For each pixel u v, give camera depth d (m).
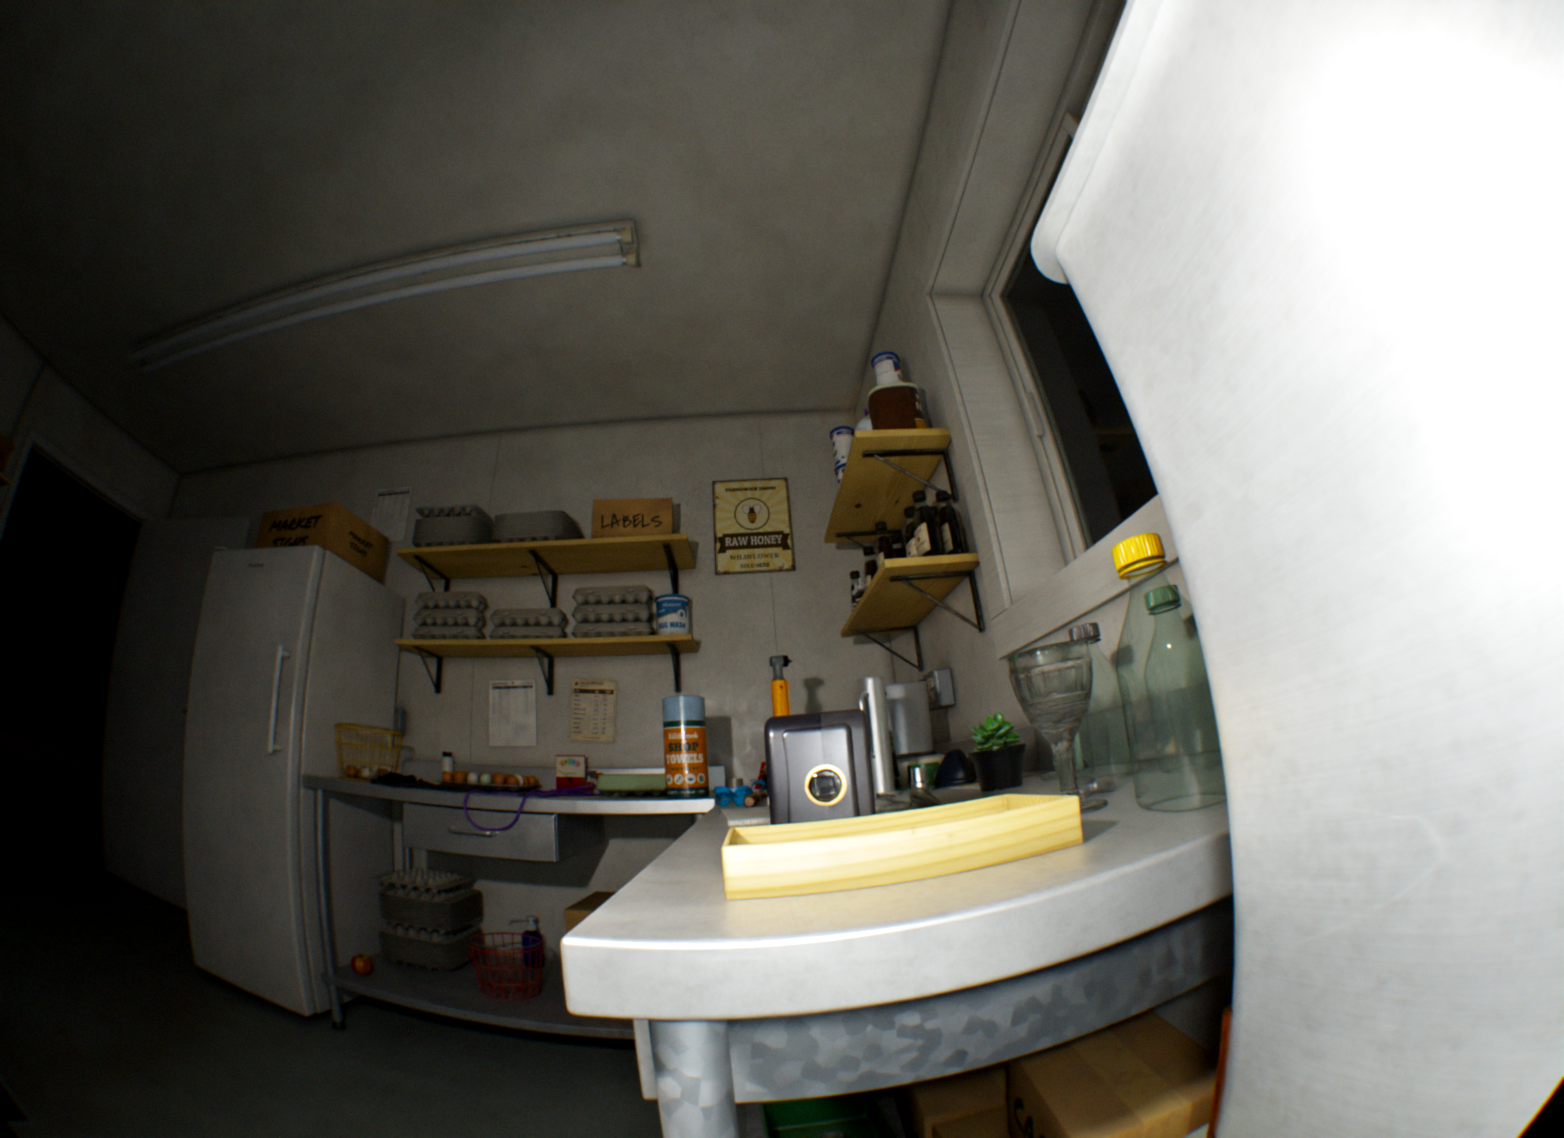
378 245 1.501
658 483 2.475
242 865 1.138
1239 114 0.098
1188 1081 0.267
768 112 1.310
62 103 0.461
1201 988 0.461
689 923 0.221
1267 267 0.106
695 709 1.521
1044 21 0.766
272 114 0.960
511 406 2.407
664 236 1.682
